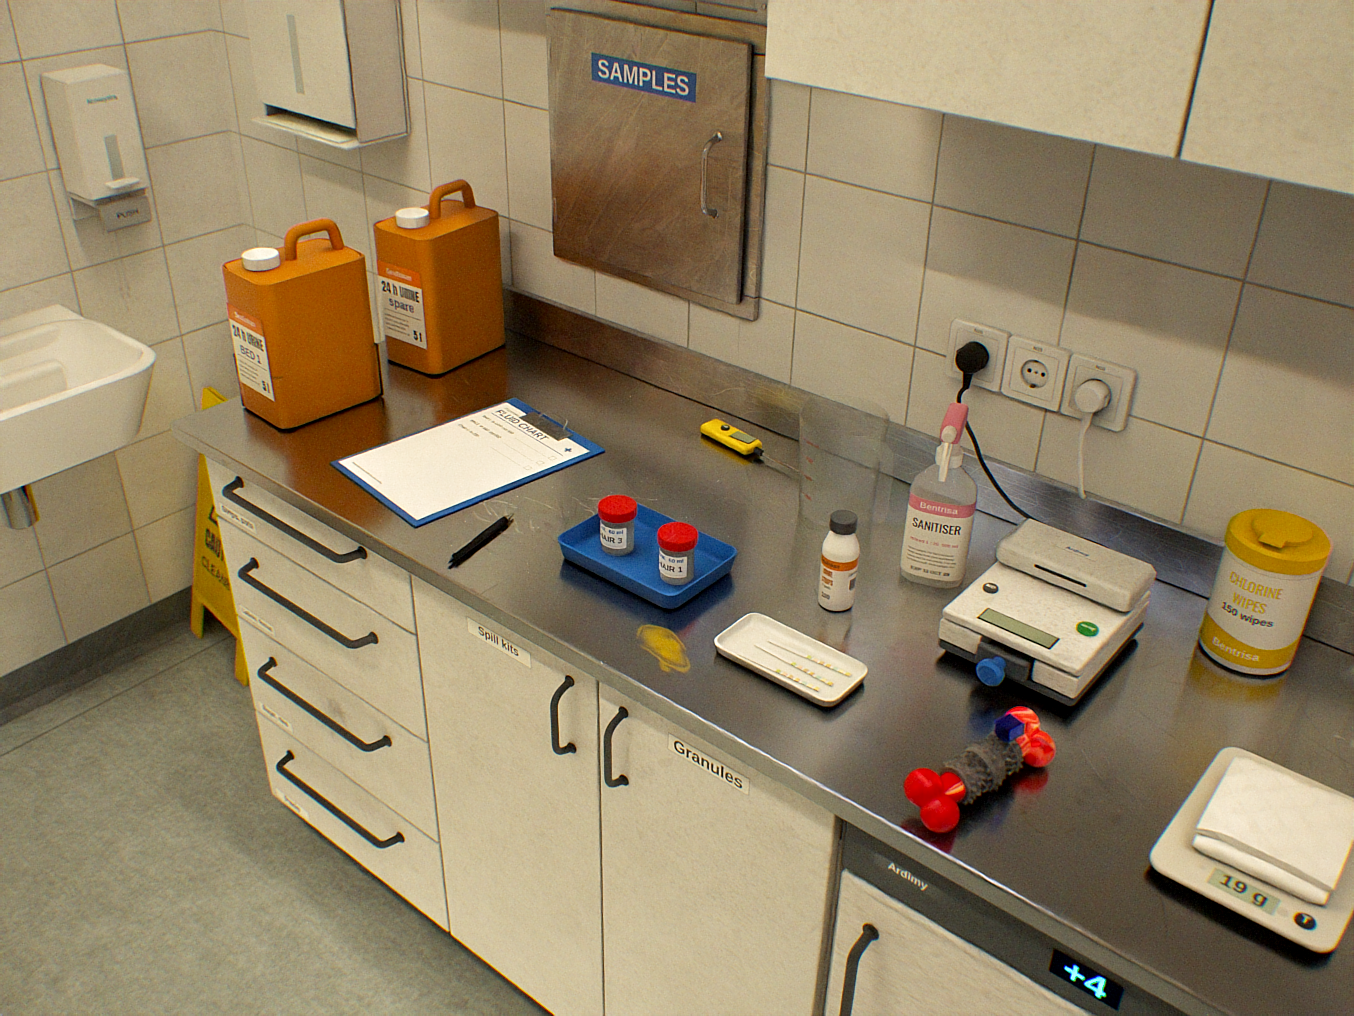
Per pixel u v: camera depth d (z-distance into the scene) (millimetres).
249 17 2217
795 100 1707
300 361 1886
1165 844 1201
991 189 1573
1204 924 1142
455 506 1736
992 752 1263
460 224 2035
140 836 2415
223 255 2720
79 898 2283
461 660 1730
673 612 1539
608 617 1528
